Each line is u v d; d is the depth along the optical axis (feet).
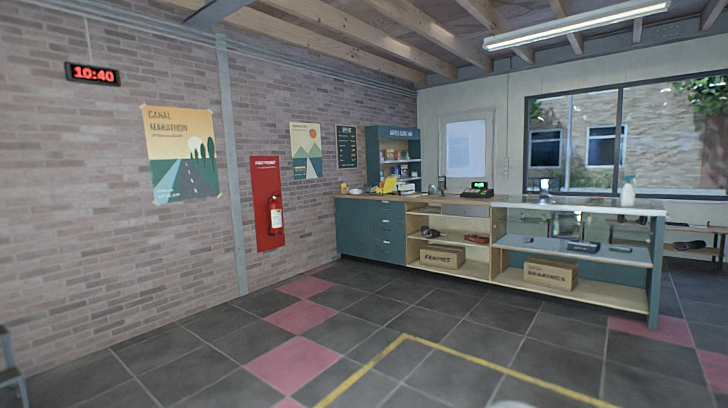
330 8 10.423
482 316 9.422
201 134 10.211
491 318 9.287
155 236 9.358
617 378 6.650
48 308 7.668
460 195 11.876
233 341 8.606
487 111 17.955
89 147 8.100
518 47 13.506
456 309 9.915
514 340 8.146
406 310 9.978
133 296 8.998
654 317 8.332
